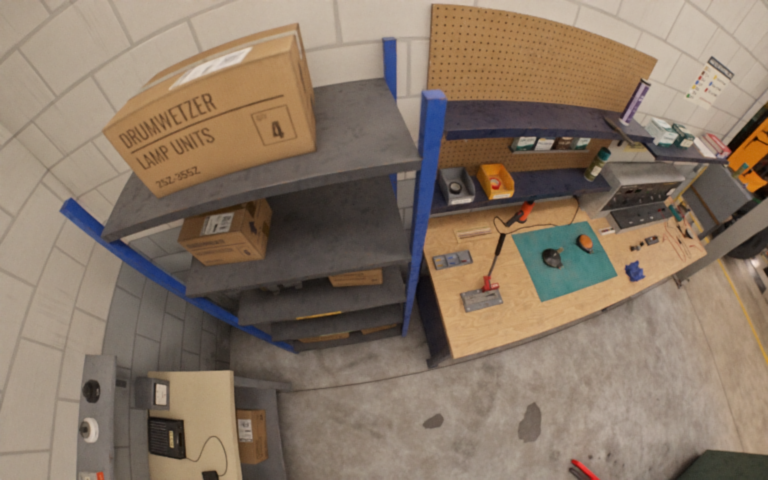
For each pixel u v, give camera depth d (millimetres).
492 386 1726
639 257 1238
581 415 1509
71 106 410
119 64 406
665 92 741
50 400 394
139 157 372
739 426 958
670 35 482
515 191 1100
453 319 1133
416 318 2041
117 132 308
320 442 1560
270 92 373
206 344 1615
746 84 558
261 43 374
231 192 462
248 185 469
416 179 566
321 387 1777
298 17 504
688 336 1648
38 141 414
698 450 1016
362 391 1760
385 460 1489
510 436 1513
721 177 1256
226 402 944
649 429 1293
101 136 554
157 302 1209
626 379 1586
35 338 409
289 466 1452
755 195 1611
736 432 941
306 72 513
